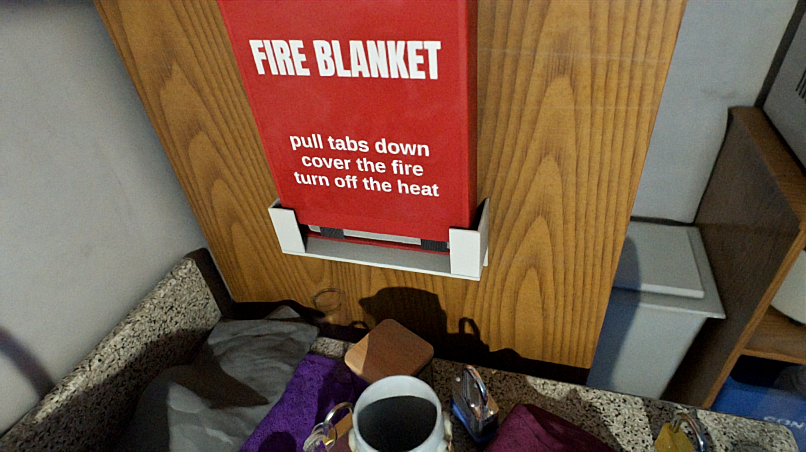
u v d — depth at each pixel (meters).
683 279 1.033
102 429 0.430
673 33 0.287
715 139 1.117
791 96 0.880
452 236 0.373
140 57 0.409
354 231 0.433
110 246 0.438
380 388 0.343
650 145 1.169
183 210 0.523
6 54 0.343
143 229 0.473
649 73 0.305
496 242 0.429
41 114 0.368
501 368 0.545
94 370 0.415
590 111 0.331
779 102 0.922
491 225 0.418
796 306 0.941
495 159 0.376
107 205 0.431
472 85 0.317
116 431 0.445
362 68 0.311
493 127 0.359
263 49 0.322
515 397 0.464
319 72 0.321
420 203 0.369
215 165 0.467
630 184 0.357
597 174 0.359
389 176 0.361
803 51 0.860
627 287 1.040
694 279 1.031
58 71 0.377
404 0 0.276
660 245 1.127
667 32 0.287
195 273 0.524
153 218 0.483
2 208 0.350
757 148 0.898
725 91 1.047
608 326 1.108
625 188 0.360
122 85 0.433
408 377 0.340
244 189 0.477
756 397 1.051
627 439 0.422
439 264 0.410
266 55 0.324
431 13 0.277
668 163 1.185
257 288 0.580
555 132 0.348
